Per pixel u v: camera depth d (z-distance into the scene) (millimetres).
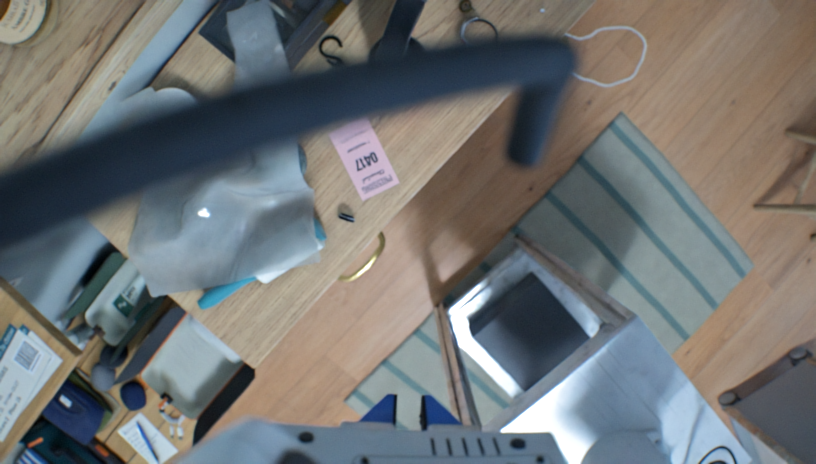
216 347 1121
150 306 1056
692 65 1558
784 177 1619
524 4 680
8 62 323
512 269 1500
